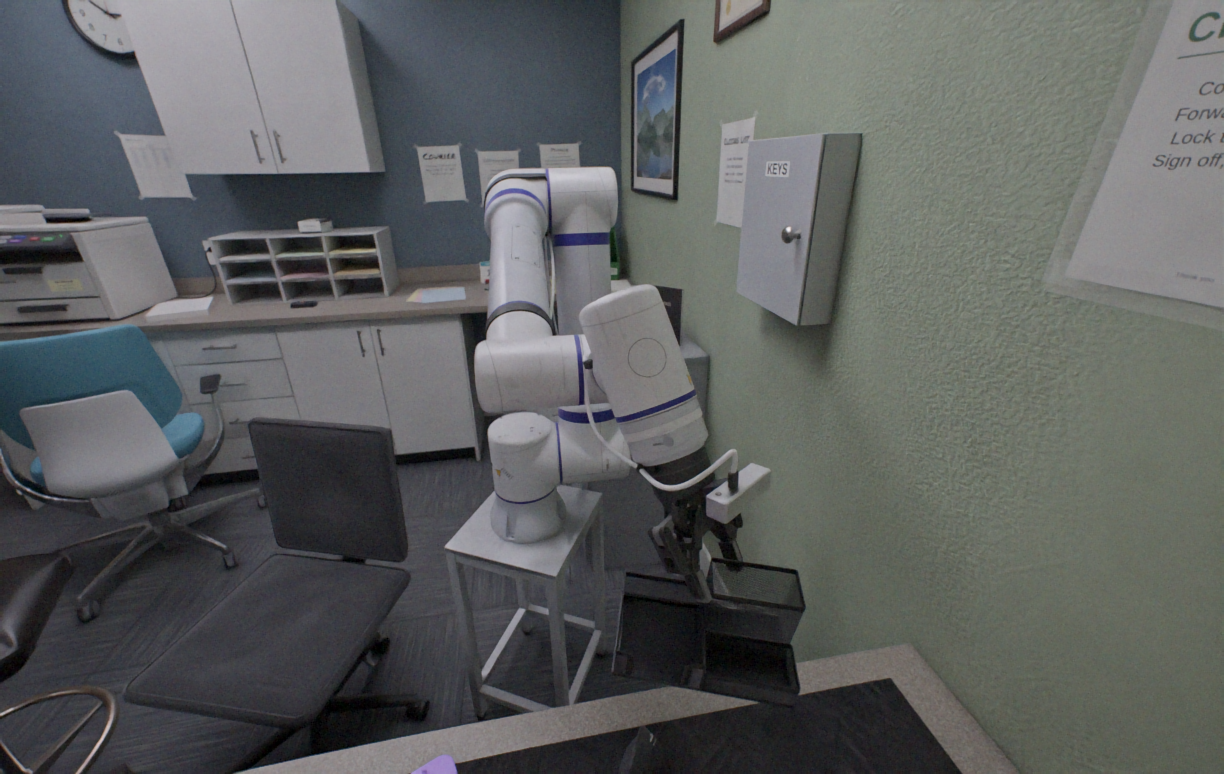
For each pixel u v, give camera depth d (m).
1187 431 0.494
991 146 0.660
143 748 1.451
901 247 0.824
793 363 1.190
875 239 0.882
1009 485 0.673
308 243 2.694
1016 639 0.685
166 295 2.563
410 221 2.774
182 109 2.154
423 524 2.301
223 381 2.369
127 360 1.714
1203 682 0.501
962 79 0.694
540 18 2.515
